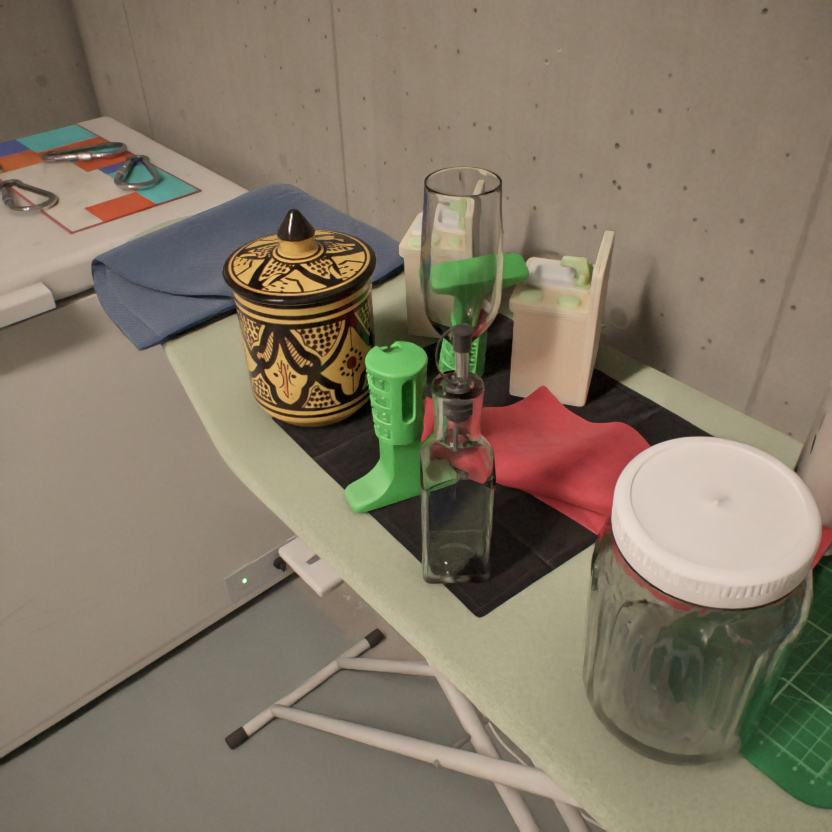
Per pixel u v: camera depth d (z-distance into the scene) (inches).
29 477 44.08
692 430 25.35
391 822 50.18
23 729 52.67
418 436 21.66
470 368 27.11
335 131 39.98
